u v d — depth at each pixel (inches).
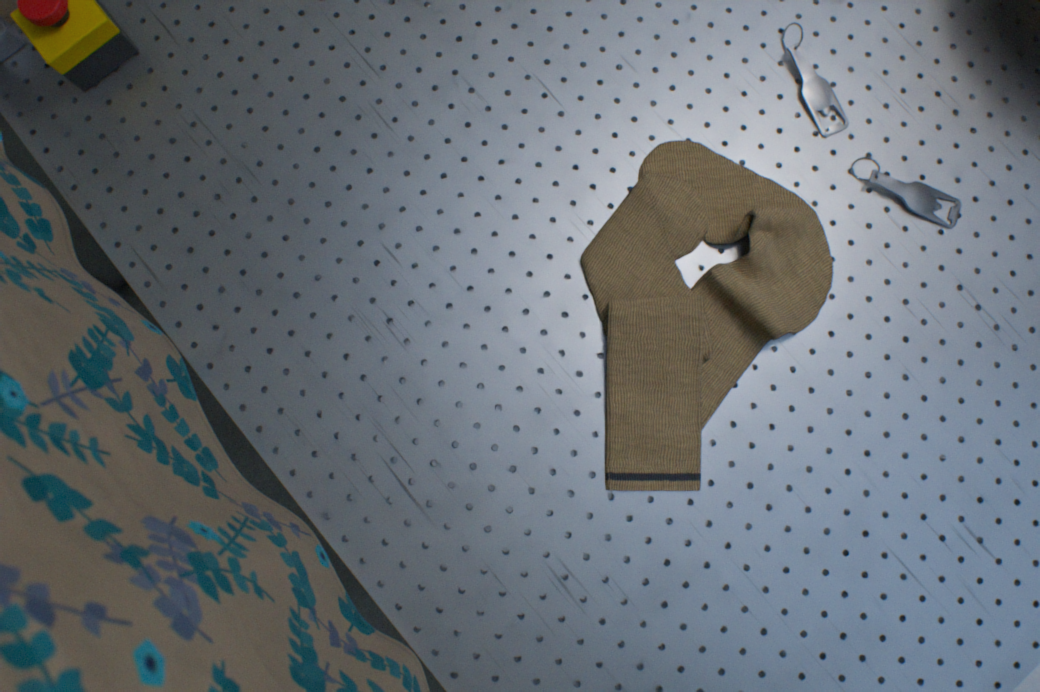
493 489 23.22
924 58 25.22
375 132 24.64
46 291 18.49
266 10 25.48
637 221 23.60
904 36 25.35
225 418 51.00
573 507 22.69
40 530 12.36
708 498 22.75
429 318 23.62
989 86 25.07
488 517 22.62
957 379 23.40
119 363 19.28
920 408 23.24
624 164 24.50
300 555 20.45
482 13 25.37
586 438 23.03
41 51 22.79
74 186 24.41
